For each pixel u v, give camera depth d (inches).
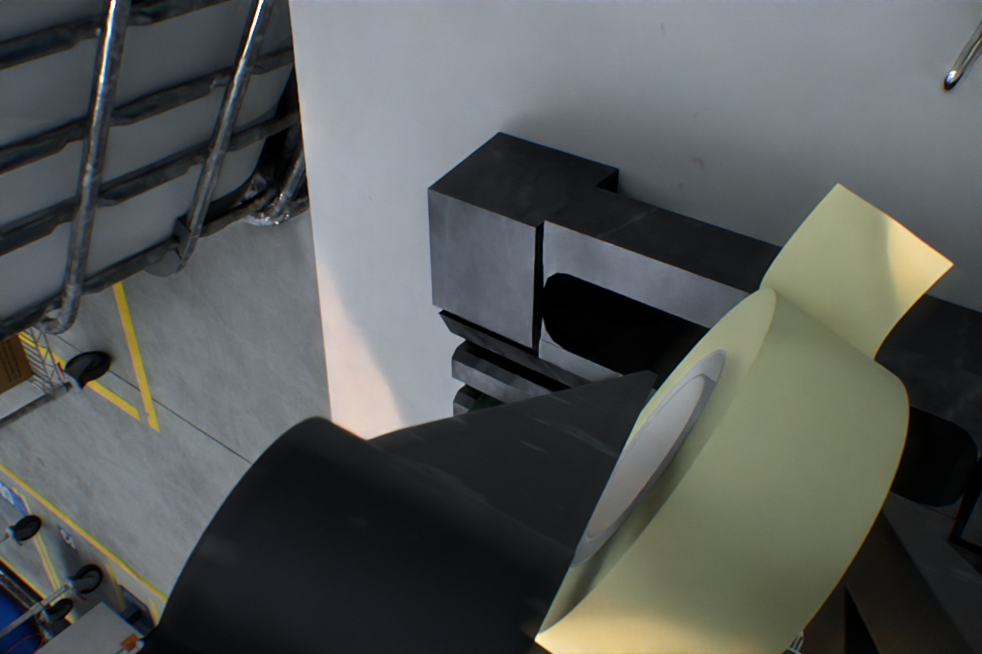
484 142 10.13
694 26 8.00
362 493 2.13
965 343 6.86
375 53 10.49
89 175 43.15
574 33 8.77
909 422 8.16
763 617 3.72
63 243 48.82
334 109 11.37
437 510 2.16
